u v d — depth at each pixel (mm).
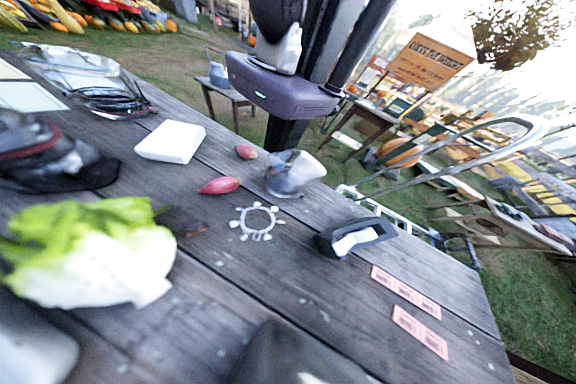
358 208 310
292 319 160
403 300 213
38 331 101
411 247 287
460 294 252
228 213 213
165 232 149
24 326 99
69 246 92
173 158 223
